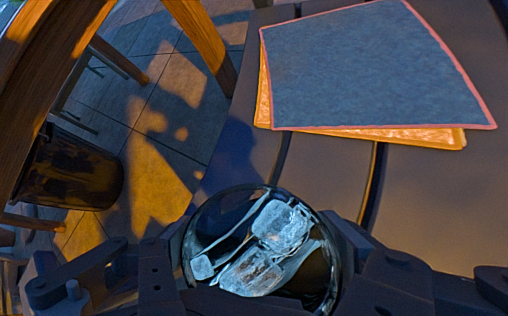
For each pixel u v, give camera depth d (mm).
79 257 65
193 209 209
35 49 228
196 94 801
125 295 114
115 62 1024
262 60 207
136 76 1096
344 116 101
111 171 876
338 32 119
